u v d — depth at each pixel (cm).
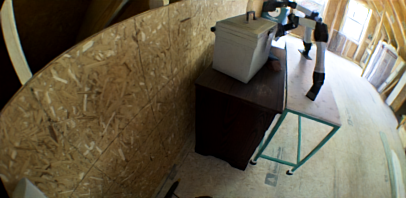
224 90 83.1
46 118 24.9
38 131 22.2
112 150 55.3
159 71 73.8
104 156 51.0
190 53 98.6
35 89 20.4
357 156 135.0
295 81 101.0
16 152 13.5
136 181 79.0
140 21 50.1
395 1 118.5
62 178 30.0
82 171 39.5
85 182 40.9
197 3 82.7
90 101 40.3
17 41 12.3
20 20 23.5
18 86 57.3
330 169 127.1
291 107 81.5
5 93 38.7
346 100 218.8
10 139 12.1
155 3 60.1
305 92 92.9
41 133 23.2
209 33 116.2
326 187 112.2
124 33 45.5
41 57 70.9
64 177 30.9
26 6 22.0
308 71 114.3
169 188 112.7
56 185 26.8
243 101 80.4
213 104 94.3
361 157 133.0
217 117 100.2
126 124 61.2
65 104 31.0
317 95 91.9
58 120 29.1
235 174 127.4
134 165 74.0
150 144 85.7
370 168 117.9
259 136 96.0
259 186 119.0
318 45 81.1
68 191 31.8
